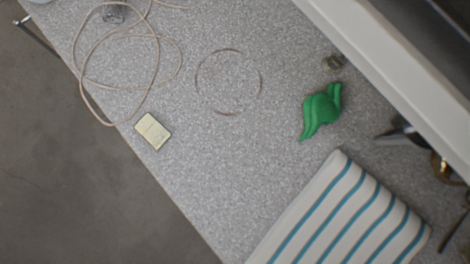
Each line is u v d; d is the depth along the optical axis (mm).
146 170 1526
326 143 678
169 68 716
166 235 1460
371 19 296
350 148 676
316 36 732
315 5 299
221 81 709
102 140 1558
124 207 1488
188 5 750
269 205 650
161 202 1493
